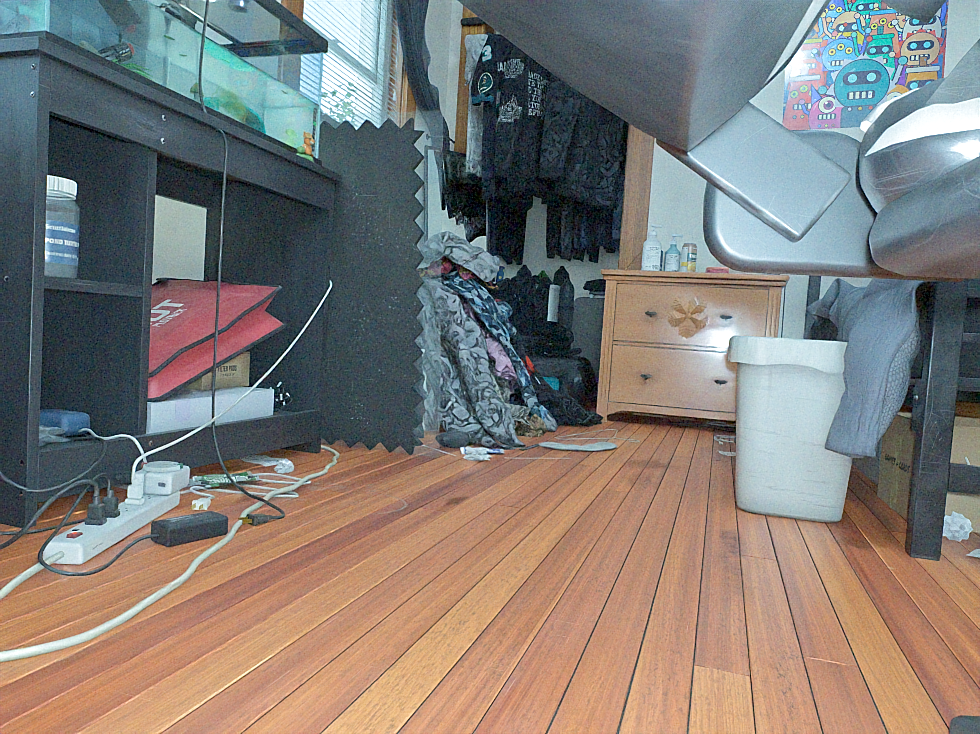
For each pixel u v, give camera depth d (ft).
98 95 3.648
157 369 4.265
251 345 5.107
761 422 4.708
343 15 8.703
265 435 5.237
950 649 2.742
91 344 4.248
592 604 2.952
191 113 4.221
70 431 4.073
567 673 2.328
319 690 2.117
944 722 2.188
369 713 2.008
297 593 2.860
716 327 9.175
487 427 7.154
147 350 4.176
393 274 5.894
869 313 4.240
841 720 2.142
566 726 2.009
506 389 8.222
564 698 2.165
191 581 2.914
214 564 3.132
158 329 4.781
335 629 2.547
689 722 2.084
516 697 2.152
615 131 11.274
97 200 4.199
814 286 9.949
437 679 2.230
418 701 2.091
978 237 0.853
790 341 4.550
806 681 2.384
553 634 2.627
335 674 2.220
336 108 8.702
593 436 8.167
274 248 5.997
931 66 9.615
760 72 1.011
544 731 1.979
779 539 4.177
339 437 6.387
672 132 1.146
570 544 3.794
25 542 3.255
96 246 4.213
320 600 2.803
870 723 2.136
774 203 1.410
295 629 2.525
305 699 2.061
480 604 2.870
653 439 8.220
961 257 0.950
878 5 9.789
